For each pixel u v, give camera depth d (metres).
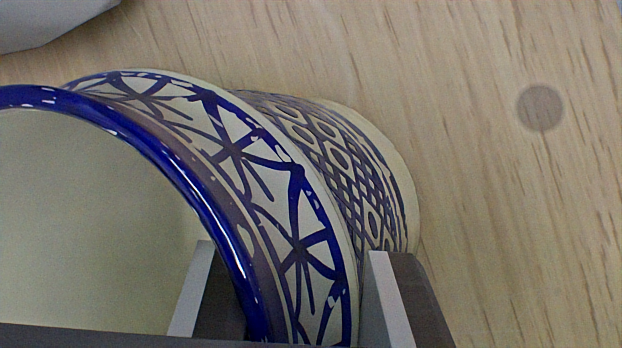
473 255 0.224
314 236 0.147
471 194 0.222
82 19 0.208
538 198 0.216
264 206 0.139
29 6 0.184
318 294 0.145
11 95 0.133
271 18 0.233
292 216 0.144
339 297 0.149
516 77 0.214
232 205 0.129
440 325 0.120
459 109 0.220
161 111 0.142
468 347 0.228
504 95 0.215
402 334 0.116
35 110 0.140
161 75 0.156
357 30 0.226
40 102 0.131
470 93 0.218
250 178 0.141
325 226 0.149
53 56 0.259
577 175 0.212
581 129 0.210
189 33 0.242
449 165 0.222
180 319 0.115
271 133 0.151
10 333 0.083
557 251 0.216
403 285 0.134
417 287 0.134
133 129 0.126
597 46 0.206
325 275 0.147
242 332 0.117
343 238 0.151
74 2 0.197
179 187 0.124
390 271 0.140
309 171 0.151
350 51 0.227
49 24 0.200
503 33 0.213
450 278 0.227
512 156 0.217
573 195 0.213
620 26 0.203
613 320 0.213
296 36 0.232
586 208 0.212
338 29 0.227
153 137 0.126
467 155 0.221
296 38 0.232
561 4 0.207
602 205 0.211
